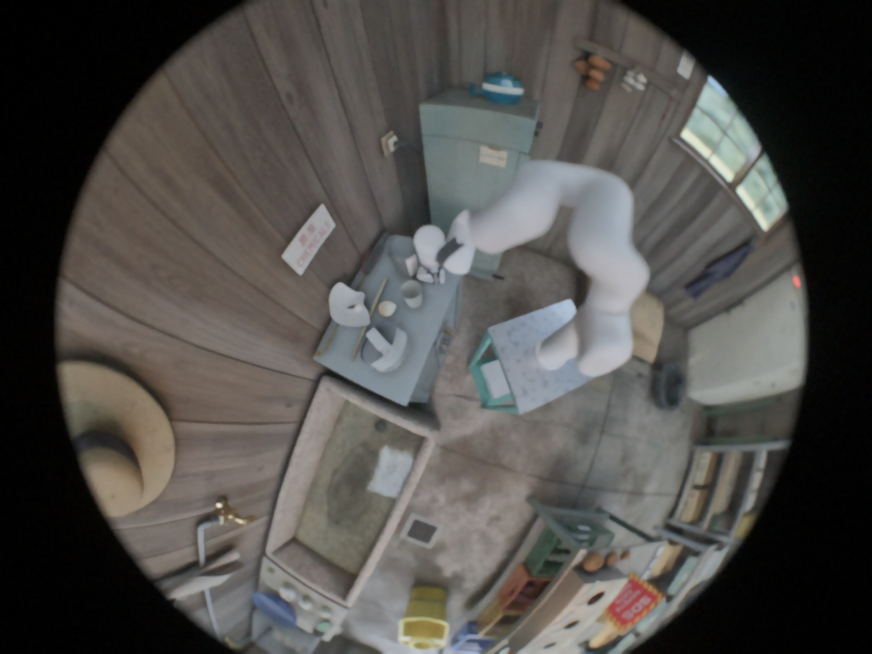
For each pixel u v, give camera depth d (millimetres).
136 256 134
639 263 185
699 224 646
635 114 446
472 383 1533
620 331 292
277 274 510
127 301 134
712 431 941
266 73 164
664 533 672
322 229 589
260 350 531
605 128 635
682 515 679
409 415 848
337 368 755
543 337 708
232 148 228
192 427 313
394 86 505
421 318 793
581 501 1142
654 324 1107
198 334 321
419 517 1233
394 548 1142
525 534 1111
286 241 505
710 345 1017
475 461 1353
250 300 451
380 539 621
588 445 1292
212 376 377
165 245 188
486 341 829
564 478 1234
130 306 143
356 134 520
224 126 180
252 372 516
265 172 337
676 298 1265
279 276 518
